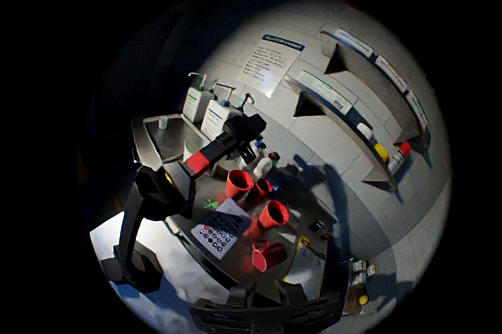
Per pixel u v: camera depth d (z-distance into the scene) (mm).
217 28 445
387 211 460
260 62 511
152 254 219
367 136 335
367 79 274
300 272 364
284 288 92
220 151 240
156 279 161
